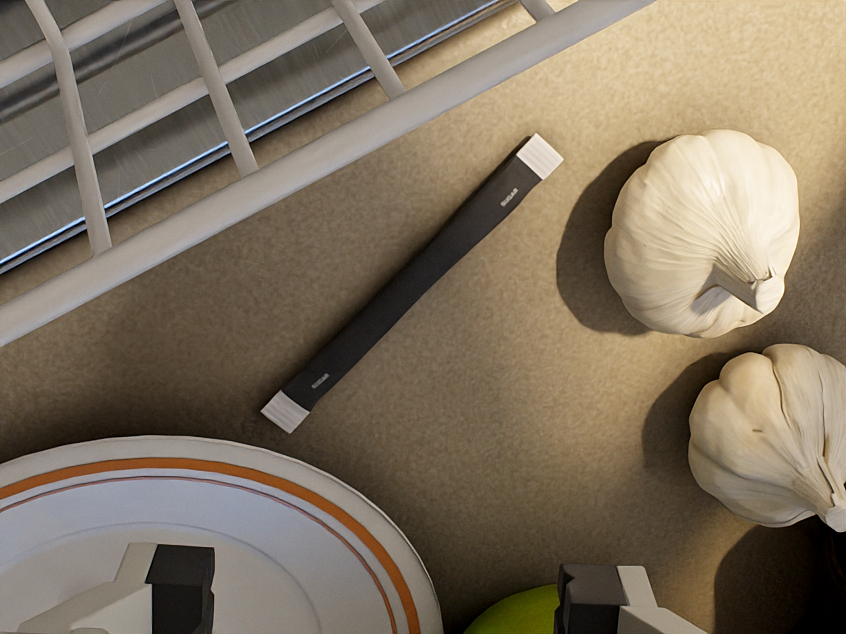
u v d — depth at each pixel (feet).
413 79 1.285
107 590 0.780
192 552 0.830
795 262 1.491
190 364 1.369
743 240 1.276
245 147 0.892
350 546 1.464
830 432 1.444
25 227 1.246
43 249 1.271
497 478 1.532
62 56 1.081
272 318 1.367
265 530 1.452
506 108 1.321
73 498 1.362
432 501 1.525
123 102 1.219
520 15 1.283
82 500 1.369
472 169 1.343
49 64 1.197
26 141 1.214
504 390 1.478
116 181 1.246
